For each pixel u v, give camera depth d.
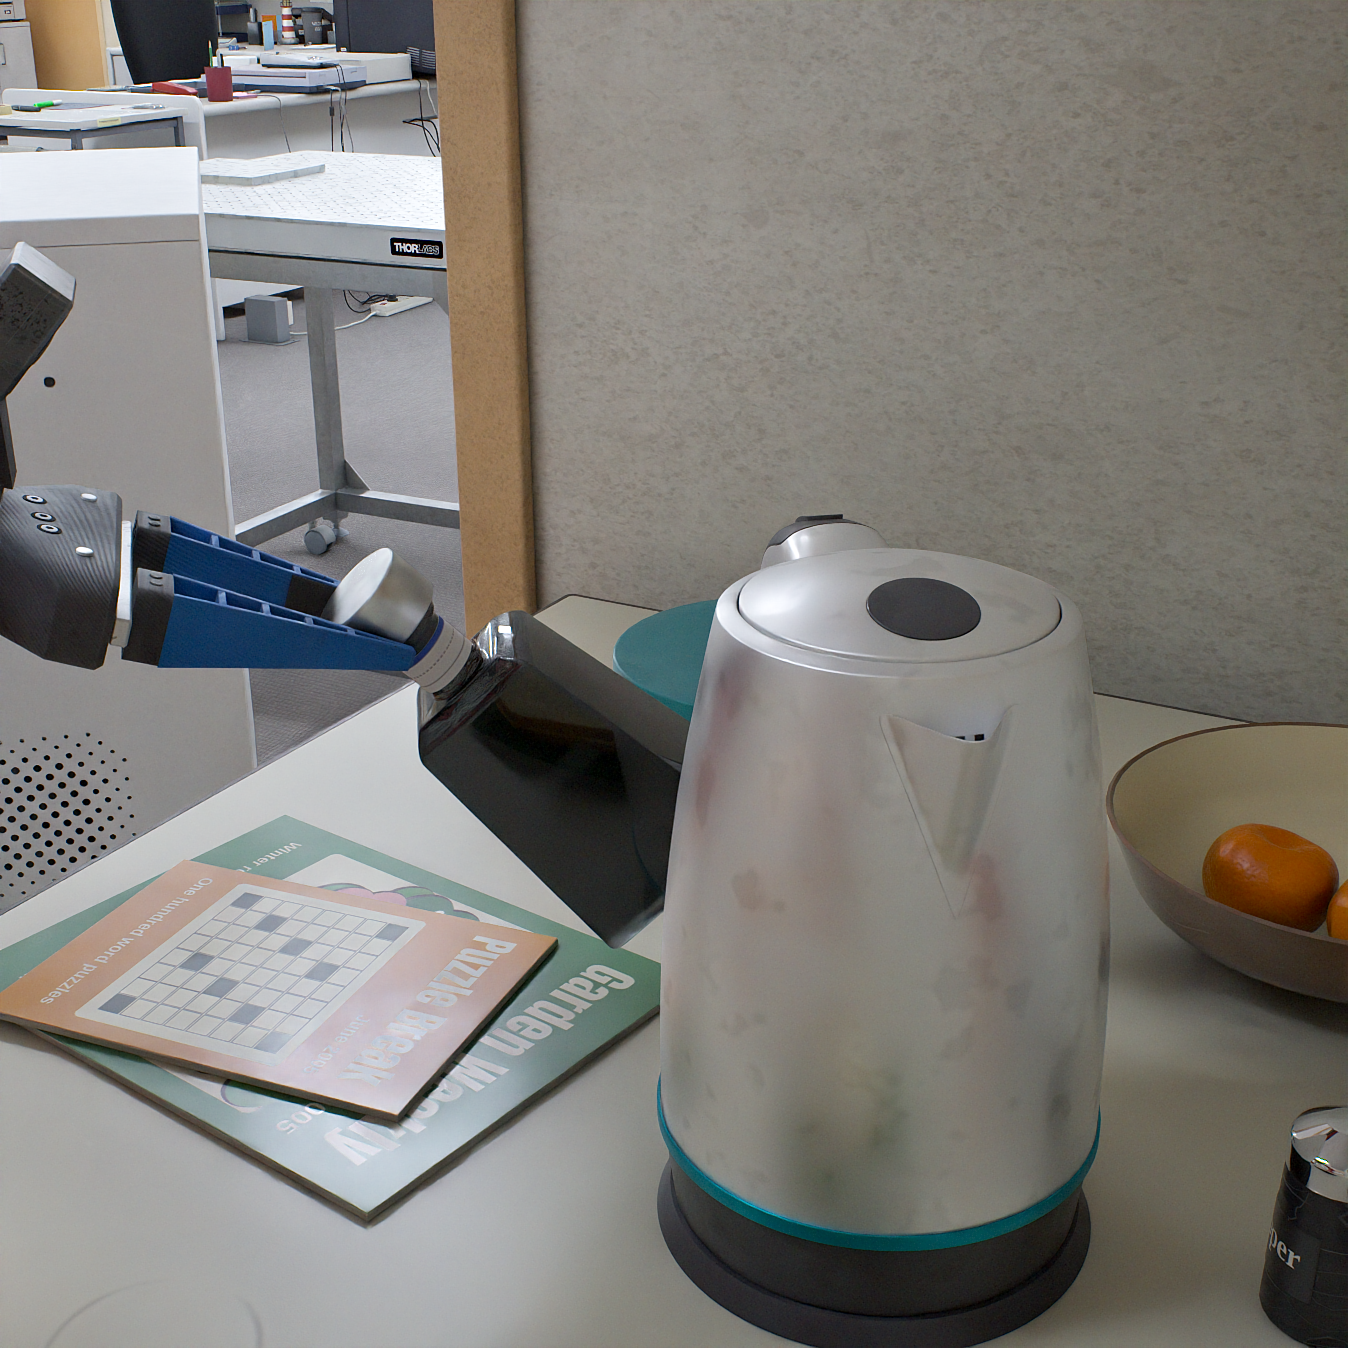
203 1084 0.745
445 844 0.949
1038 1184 0.599
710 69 1.161
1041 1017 0.573
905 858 0.546
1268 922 0.745
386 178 3.128
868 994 0.558
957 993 0.558
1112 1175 0.693
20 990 0.805
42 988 0.806
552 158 1.240
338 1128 0.717
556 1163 0.702
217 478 1.873
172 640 0.612
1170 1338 0.612
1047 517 1.151
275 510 3.632
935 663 0.540
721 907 0.579
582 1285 0.639
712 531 1.278
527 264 1.279
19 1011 0.789
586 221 1.243
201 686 1.952
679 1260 0.648
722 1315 0.624
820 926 0.557
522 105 1.237
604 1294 0.634
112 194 1.899
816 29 1.117
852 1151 0.578
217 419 1.852
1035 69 1.060
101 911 0.878
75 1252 0.656
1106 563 1.142
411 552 3.737
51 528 0.616
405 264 2.634
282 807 0.990
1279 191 1.017
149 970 0.820
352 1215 0.675
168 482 1.862
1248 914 0.750
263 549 3.763
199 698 1.956
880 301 1.157
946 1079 0.567
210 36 7.194
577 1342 0.613
